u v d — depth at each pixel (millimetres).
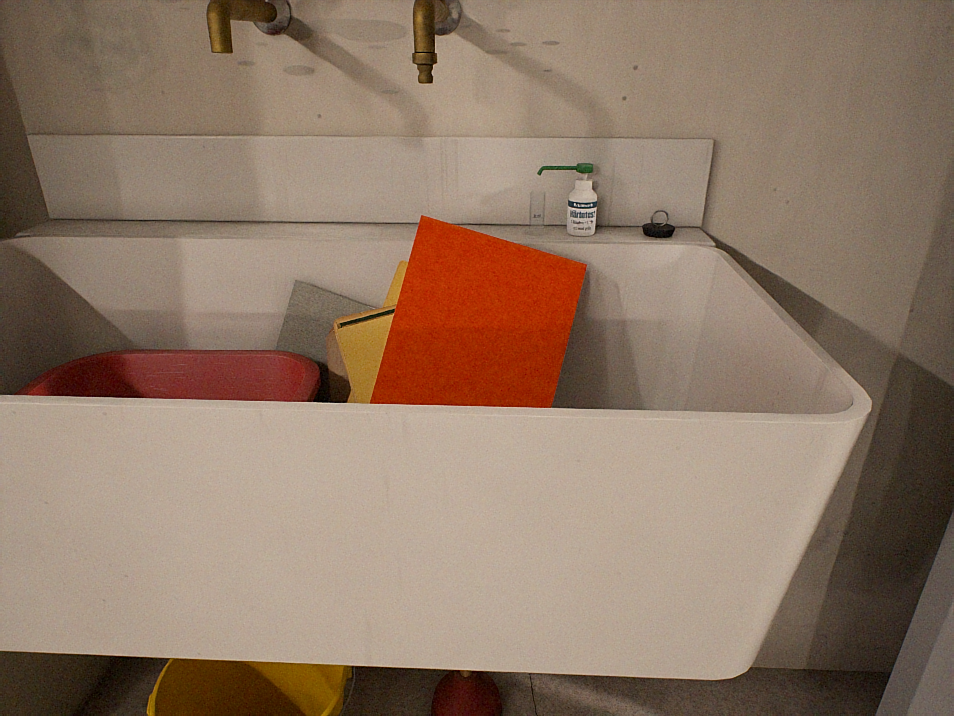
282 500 514
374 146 911
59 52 889
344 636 594
